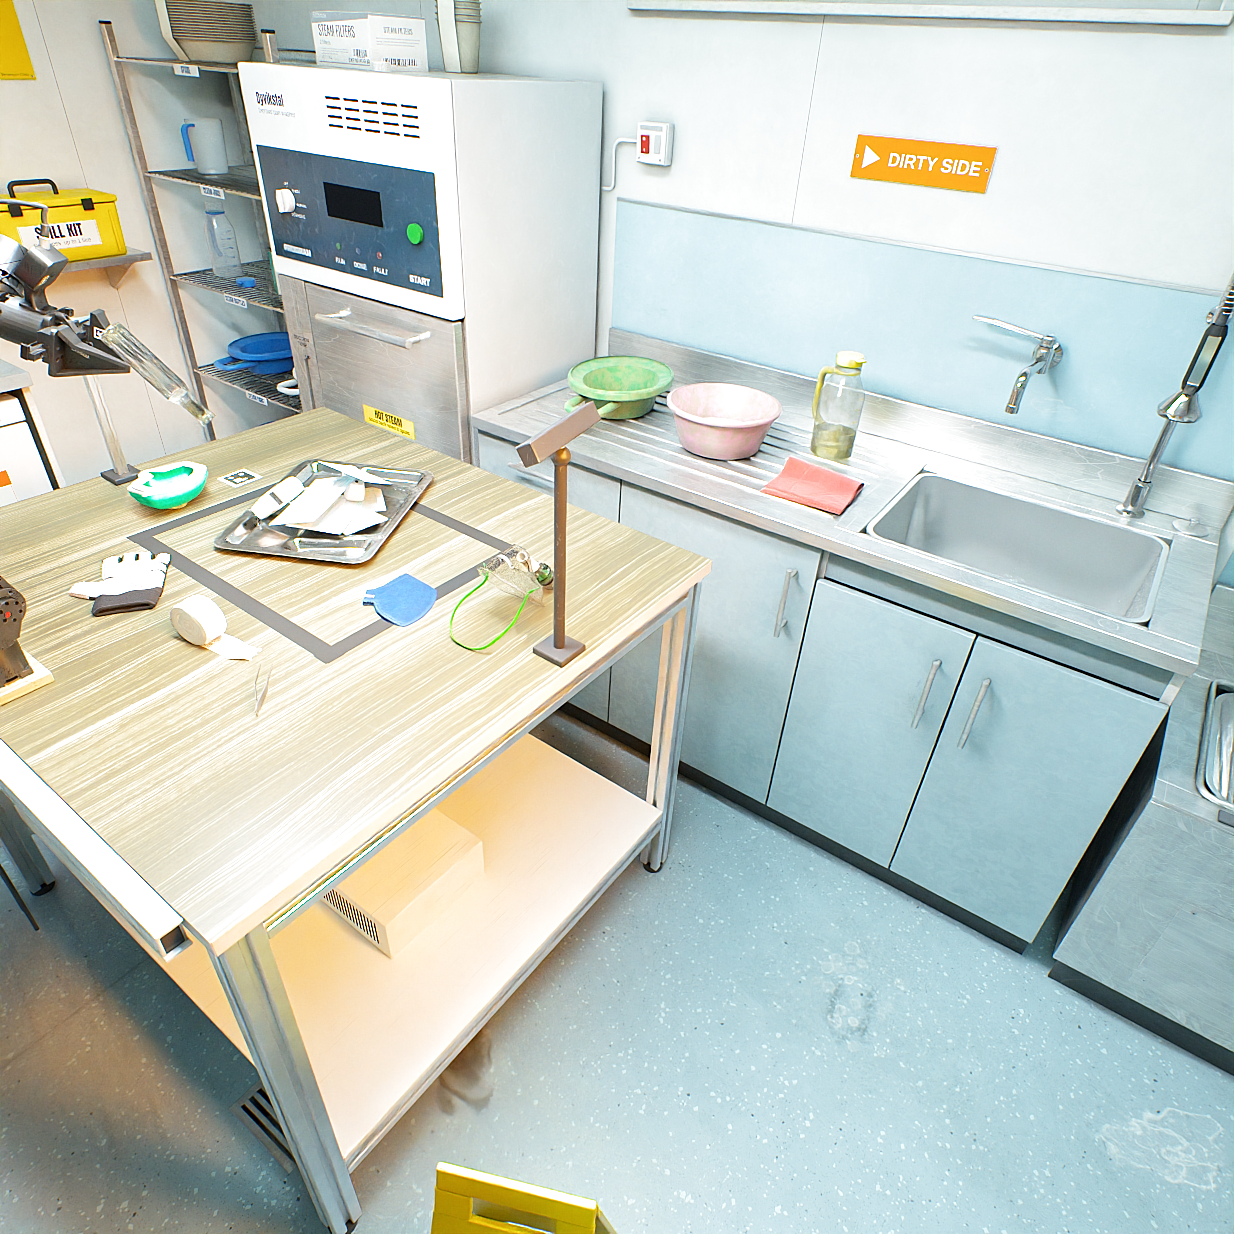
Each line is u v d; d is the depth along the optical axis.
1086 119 1.535
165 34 2.360
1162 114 1.470
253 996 0.929
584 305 2.289
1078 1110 1.581
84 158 2.543
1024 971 1.821
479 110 1.745
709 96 1.916
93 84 2.493
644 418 2.070
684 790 2.222
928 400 1.934
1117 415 1.721
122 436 2.946
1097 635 1.364
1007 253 1.708
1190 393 1.376
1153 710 1.386
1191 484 1.687
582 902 1.655
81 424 2.818
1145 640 1.340
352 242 1.977
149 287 2.837
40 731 1.062
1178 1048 1.692
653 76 1.972
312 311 2.190
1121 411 1.713
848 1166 1.480
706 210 2.045
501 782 1.898
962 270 1.768
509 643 1.269
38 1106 1.497
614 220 2.207
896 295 1.870
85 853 0.913
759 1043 1.658
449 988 1.477
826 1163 1.483
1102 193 1.571
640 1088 1.575
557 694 1.262
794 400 2.119
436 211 1.781
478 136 1.768
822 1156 1.492
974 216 1.712
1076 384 1.739
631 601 1.384
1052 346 1.673
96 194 2.453
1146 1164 1.507
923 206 1.759
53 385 2.703
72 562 1.399
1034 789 1.587
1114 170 1.545
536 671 1.215
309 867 0.909
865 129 1.758
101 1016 1.638
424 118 1.691
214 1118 1.495
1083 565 1.755
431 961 1.519
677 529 1.817
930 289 1.823
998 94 1.596
